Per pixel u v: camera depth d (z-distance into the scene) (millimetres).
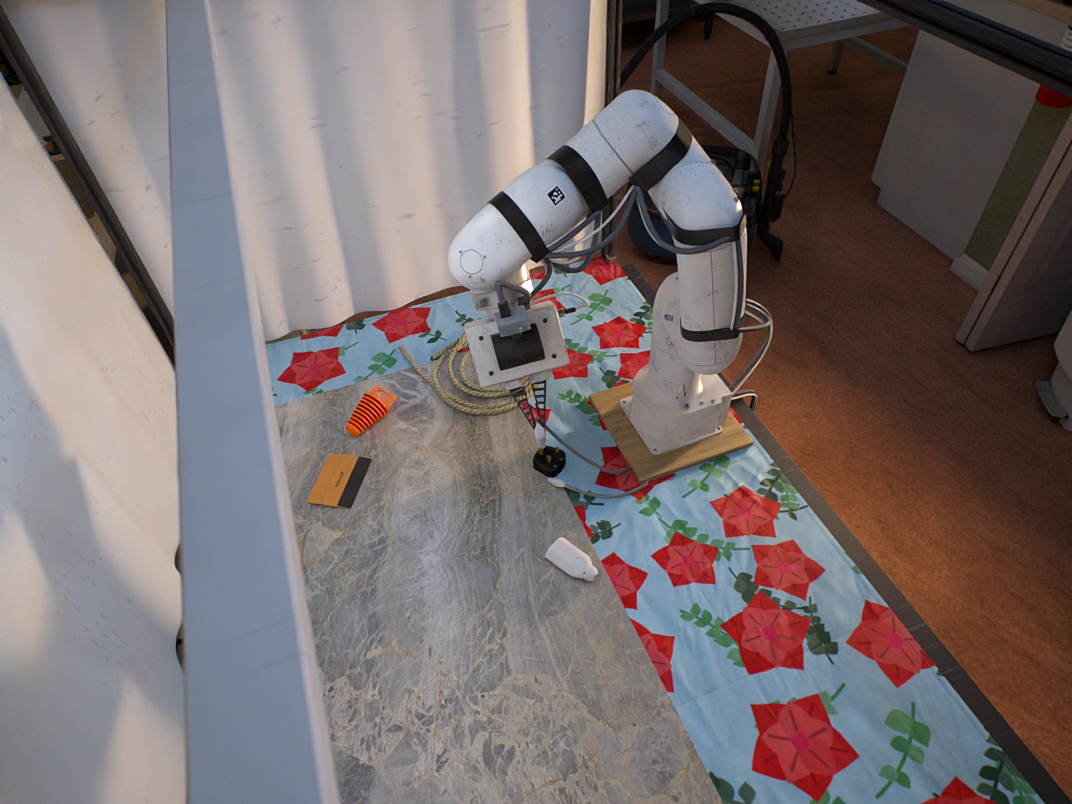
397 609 964
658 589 968
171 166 430
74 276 945
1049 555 1879
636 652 907
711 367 904
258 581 230
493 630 937
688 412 1074
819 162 3340
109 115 1020
